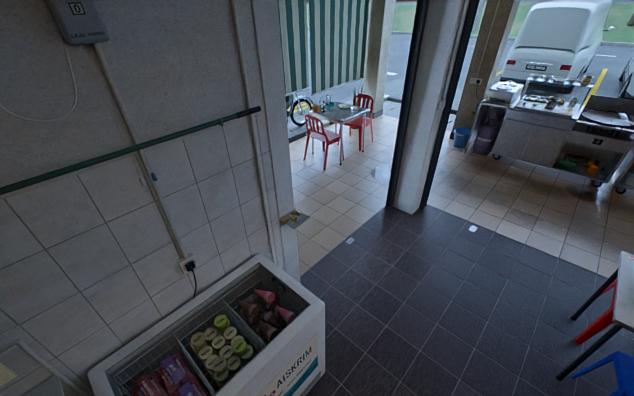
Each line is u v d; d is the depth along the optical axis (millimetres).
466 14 2425
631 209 3498
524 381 2004
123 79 1023
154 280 1443
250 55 1346
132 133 1093
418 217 3499
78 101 957
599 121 3615
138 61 1035
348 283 2729
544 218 3411
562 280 2684
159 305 1525
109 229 1190
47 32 844
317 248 3119
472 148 4973
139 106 1093
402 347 2222
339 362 2146
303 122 6058
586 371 1902
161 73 1104
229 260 1781
